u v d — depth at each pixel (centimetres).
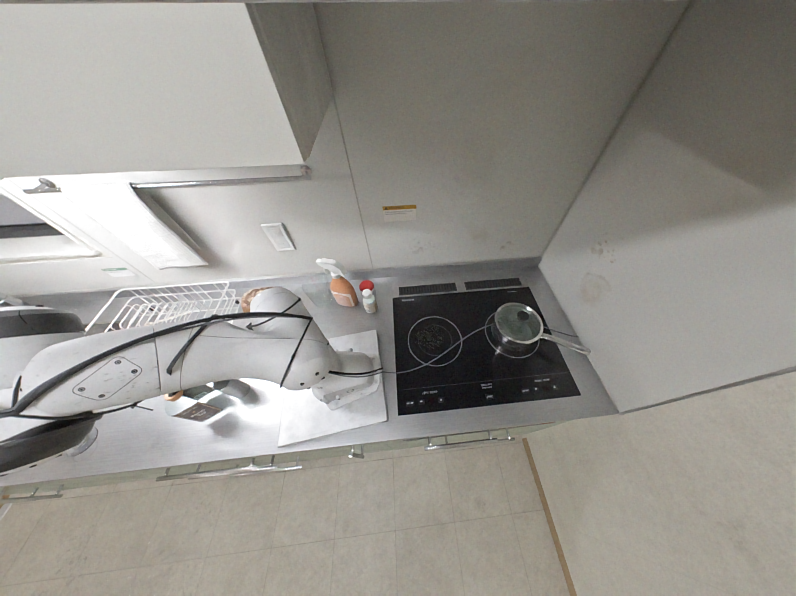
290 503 125.1
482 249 100.5
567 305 93.3
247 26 23.5
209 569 111.2
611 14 49.1
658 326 60.2
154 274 93.2
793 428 40.3
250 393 77.2
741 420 46.7
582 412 74.0
